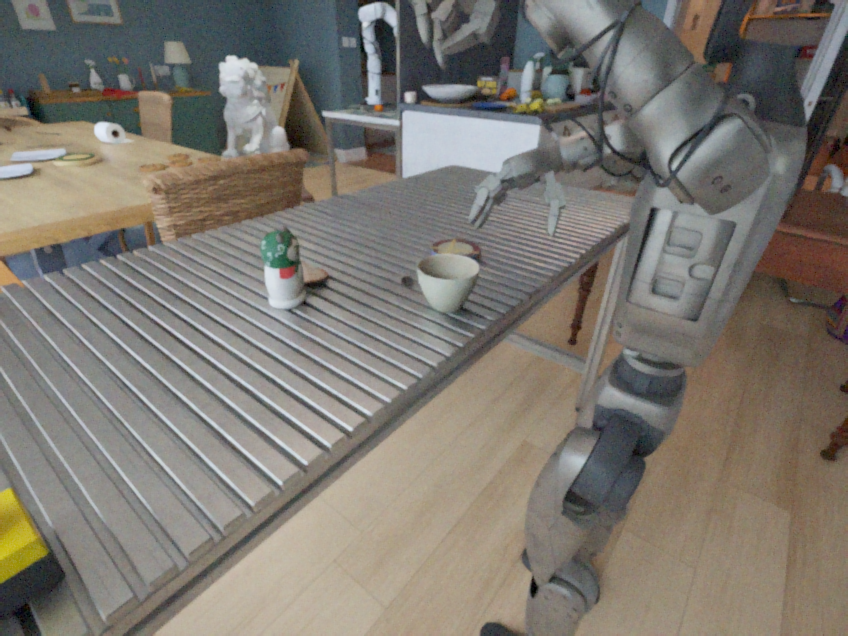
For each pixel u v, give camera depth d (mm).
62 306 711
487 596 1120
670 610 1099
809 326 2282
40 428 485
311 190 4363
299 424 496
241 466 444
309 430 488
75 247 3016
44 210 1372
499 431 1611
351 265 873
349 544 1233
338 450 481
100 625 330
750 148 364
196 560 374
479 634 1033
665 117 371
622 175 707
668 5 2947
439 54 584
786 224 1353
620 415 648
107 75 4257
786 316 2367
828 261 1319
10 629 316
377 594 1120
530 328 2223
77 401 521
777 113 417
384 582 1146
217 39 4899
